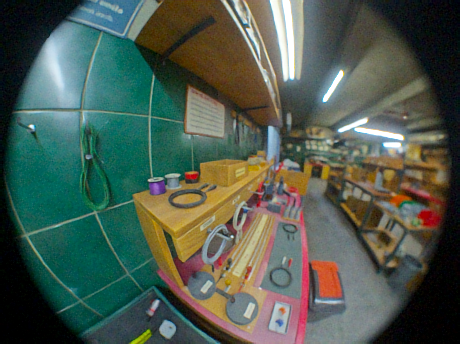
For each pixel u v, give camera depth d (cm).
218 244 53.4
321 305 30.3
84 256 12.9
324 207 227.3
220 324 17.2
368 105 159.8
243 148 101.5
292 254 43.4
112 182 22.4
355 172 164.6
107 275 16.9
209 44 24.1
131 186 27.6
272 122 127.4
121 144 23.7
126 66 18.3
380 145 319.2
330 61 97.0
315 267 55.9
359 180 151.7
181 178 45.3
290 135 586.8
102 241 18.5
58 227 8.8
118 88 18.9
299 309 18.5
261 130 157.5
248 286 29.8
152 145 32.5
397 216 46.4
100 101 16.0
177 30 16.9
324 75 136.0
